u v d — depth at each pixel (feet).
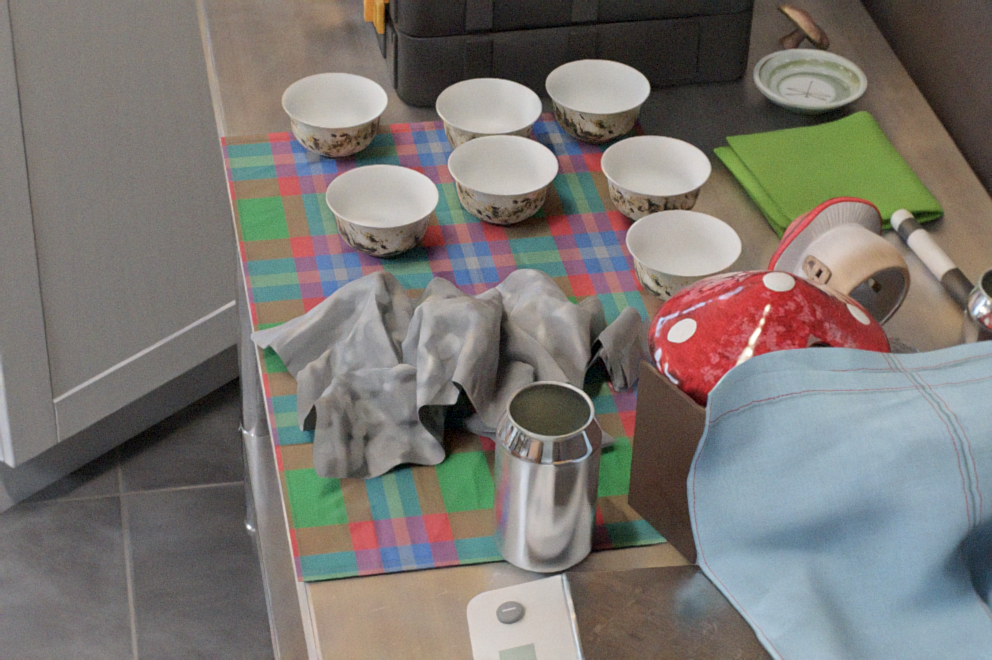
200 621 8.258
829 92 6.261
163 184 8.299
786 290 4.674
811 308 4.674
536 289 5.229
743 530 4.541
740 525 4.537
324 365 5.117
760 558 4.568
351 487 4.885
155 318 8.594
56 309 8.165
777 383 4.579
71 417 8.466
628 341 5.236
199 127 8.310
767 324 4.646
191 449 9.045
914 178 5.889
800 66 6.348
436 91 6.149
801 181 5.870
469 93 6.001
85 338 8.349
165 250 8.466
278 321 5.362
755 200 5.840
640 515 4.834
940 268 5.556
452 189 5.848
